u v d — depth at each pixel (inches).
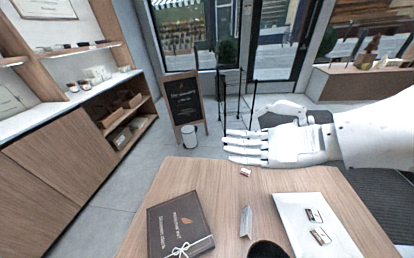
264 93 117.34
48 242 39.56
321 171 19.84
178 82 63.95
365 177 50.72
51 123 39.49
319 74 92.80
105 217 47.96
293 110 8.96
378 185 48.01
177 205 16.32
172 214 15.57
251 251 11.29
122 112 68.67
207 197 18.35
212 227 15.56
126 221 46.29
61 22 53.33
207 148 70.57
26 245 35.22
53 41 51.11
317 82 94.71
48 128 38.86
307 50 93.97
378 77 80.21
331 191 17.49
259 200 17.42
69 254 40.51
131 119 92.98
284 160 8.58
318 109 89.85
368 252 12.80
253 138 73.39
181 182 20.53
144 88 86.38
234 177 20.37
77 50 50.01
